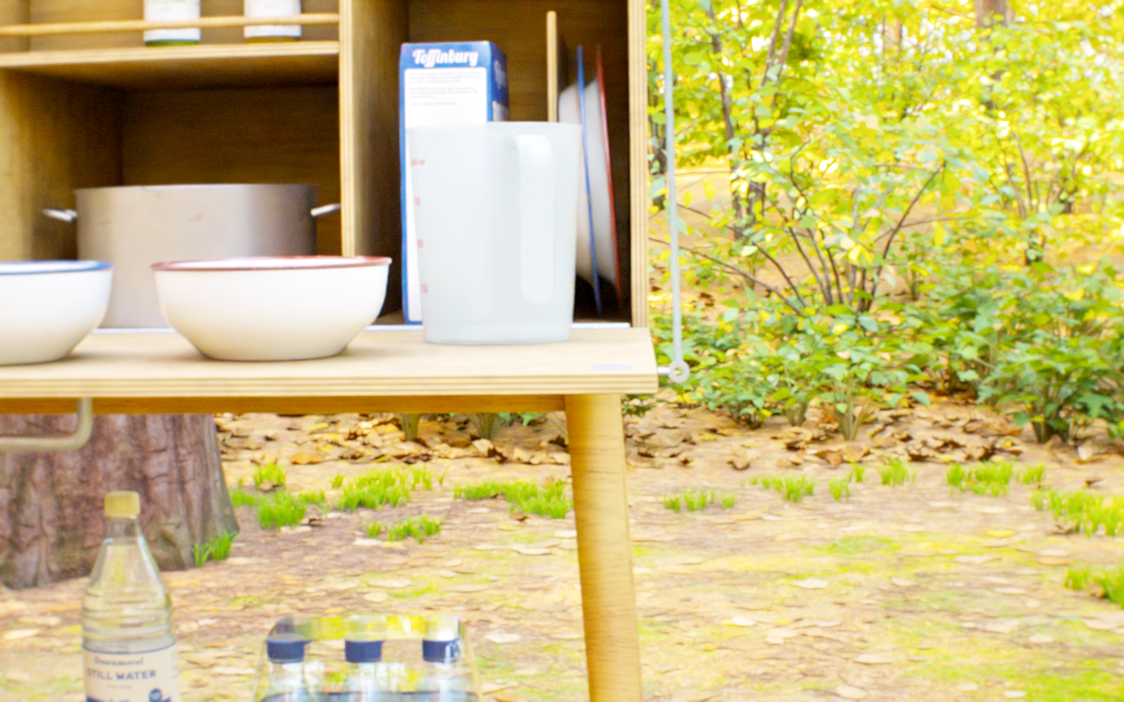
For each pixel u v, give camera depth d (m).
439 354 1.139
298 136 1.737
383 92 1.537
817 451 5.560
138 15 1.446
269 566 4.044
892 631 3.373
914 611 3.530
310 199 1.457
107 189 1.387
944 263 7.484
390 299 1.577
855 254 6.803
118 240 1.390
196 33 1.404
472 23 1.725
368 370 1.034
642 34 1.341
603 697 1.386
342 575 3.955
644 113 1.345
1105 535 4.262
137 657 1.590
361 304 1.103
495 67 1.384
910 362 6.842
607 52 1.723
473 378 1.009
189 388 1.014
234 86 1.695
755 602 3.636
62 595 3.720
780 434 6.128
